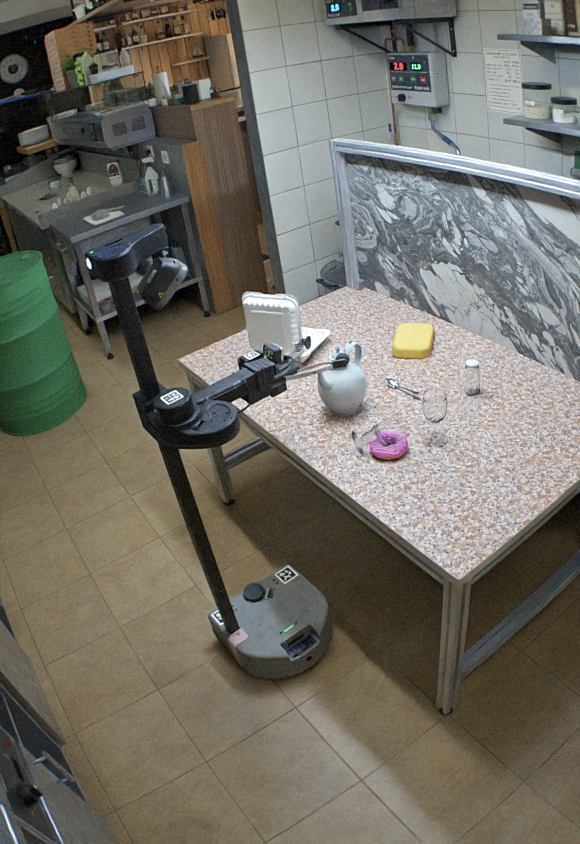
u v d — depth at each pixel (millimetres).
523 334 1943
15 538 2615
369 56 2826
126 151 4411
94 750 1711
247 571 2318
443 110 2734
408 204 2131
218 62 6764
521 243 1784
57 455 3121
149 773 1635
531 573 2092
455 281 2110
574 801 1356
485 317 2061
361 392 1793
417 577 2176
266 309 2001
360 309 2414
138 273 4090
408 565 2230
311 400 1940
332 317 2389
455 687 1610
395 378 1977
